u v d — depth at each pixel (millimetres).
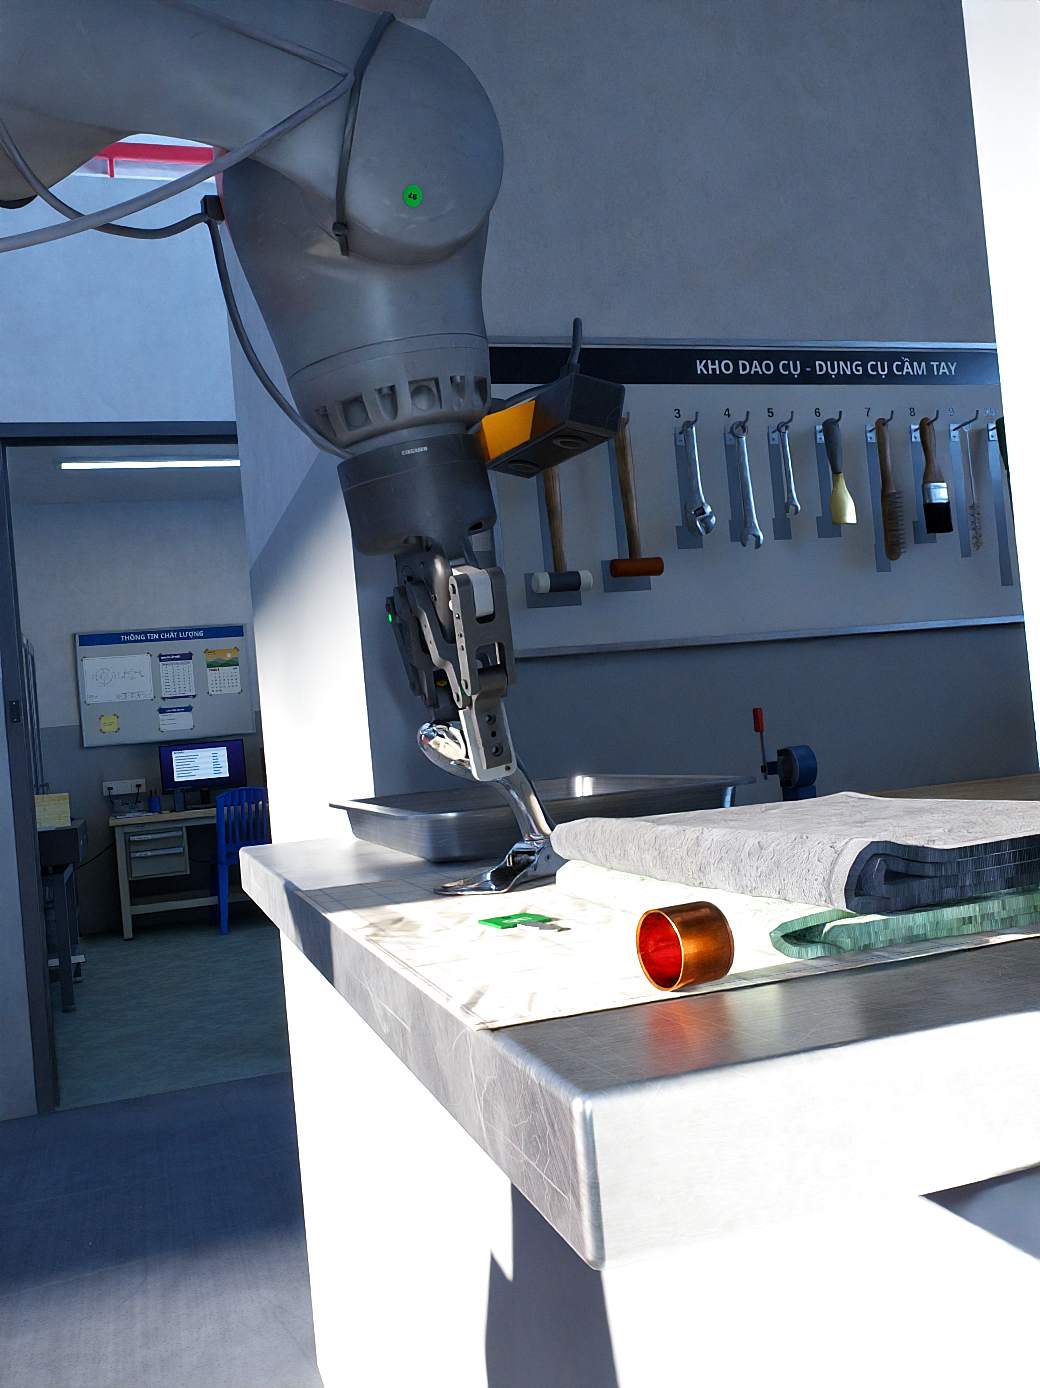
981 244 2449
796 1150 282
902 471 2345
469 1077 356
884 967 367
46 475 7175
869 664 2320
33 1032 3755
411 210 535
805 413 2286
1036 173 291
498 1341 874
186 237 4018
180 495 8033
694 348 2222
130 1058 4355
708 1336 525
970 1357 352
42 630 7865
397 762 1170
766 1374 476
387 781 1166
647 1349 596
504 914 542
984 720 2394
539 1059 300
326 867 846
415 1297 1165
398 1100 1167
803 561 2269
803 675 2276
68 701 7892
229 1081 3924
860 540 2309
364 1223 1435
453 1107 378
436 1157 1024
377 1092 1277
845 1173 286
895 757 2328
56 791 7842
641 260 2217
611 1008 344
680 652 2201
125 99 502
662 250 2231
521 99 2161
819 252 2333
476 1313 931
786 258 2310
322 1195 1805
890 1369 392
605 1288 647
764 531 2247
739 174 2288
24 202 580
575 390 591
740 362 2249
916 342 2366
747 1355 491
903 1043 293
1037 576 301
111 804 7940
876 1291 396
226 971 5972
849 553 2300
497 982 394
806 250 2324
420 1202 1105
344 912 597
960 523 2379
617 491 2160
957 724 2374
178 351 3992
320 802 1503
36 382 3853
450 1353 1033
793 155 2326
